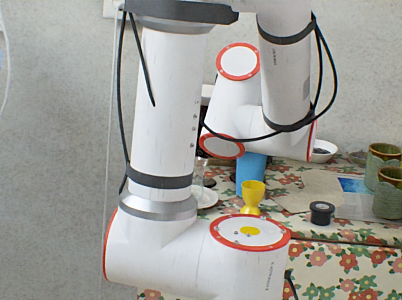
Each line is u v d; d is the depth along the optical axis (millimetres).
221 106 1611
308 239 1873
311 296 1846
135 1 1297
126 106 2227
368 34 2140
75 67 2199
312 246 1808
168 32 1292
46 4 2149
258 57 1646
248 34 2154
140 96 1340
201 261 1352
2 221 2346
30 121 2250
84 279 2392
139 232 1362
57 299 2416
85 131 2253
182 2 1270
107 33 2167
